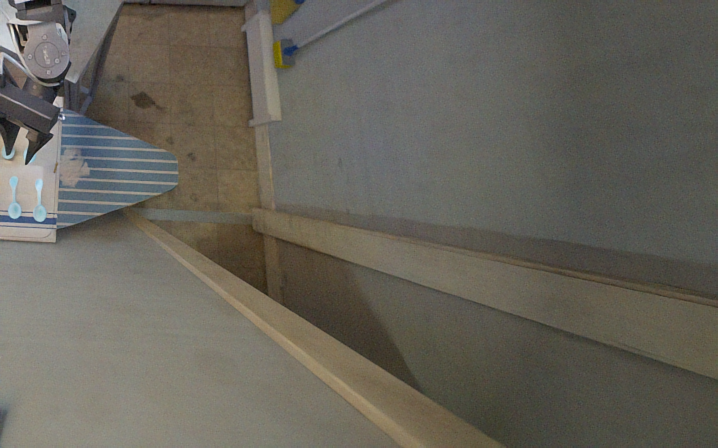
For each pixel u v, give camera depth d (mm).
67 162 591
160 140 1504
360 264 891
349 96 1004
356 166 968
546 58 587
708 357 402
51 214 569
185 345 250
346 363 219
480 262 628
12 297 327
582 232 537
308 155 1167
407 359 800
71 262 464
